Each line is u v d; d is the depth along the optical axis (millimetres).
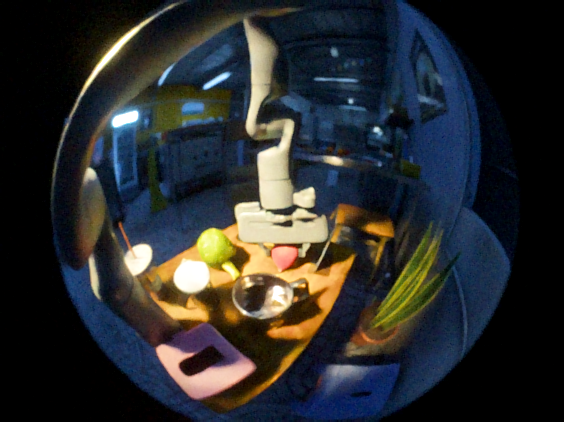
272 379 99
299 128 3462
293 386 217
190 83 2569
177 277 199
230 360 98
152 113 2022
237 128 1136
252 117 237
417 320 253
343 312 641
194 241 751
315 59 2028
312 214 301
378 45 811
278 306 270
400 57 524
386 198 1256
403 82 791
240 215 329
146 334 57
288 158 281
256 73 171
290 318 241
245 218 328
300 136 4418
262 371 115
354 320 572
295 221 321
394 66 879
